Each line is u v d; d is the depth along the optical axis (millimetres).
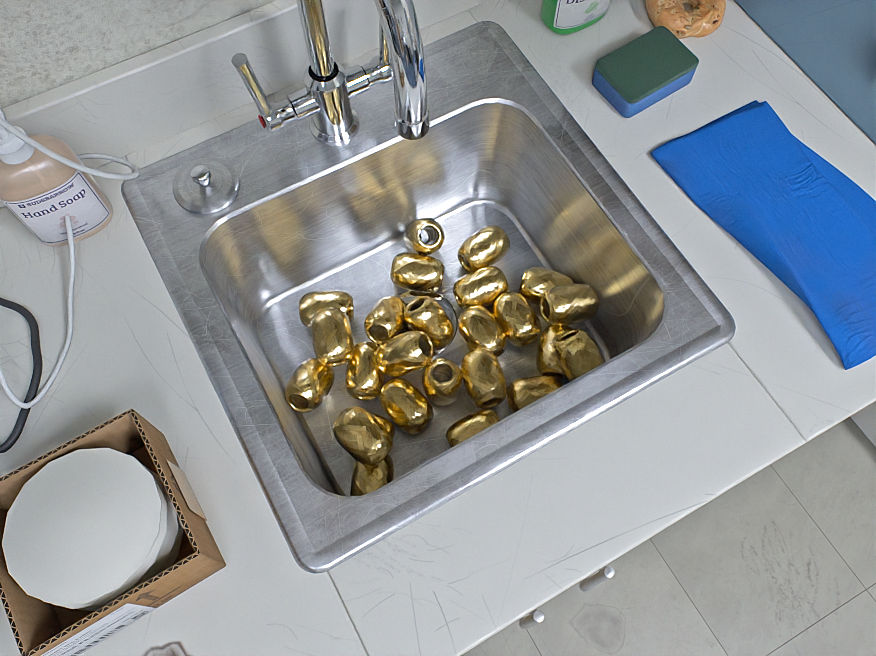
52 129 735
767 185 787
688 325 724
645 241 762
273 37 777
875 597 1489
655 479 668
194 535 581
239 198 785
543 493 663
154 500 584
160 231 769
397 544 646
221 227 781
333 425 786
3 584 566
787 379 704
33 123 719
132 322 731
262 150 809
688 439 682
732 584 1498
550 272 895
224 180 785
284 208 810
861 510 1555
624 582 1500
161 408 696
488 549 644
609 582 1500
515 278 940
